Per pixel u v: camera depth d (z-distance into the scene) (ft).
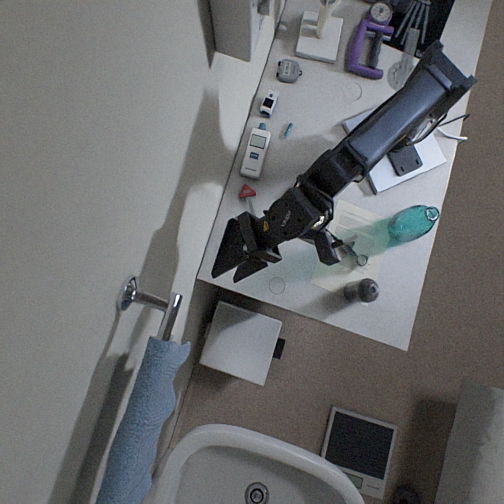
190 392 5.310
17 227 0.754
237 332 4.285
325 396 5.317
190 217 2.241
